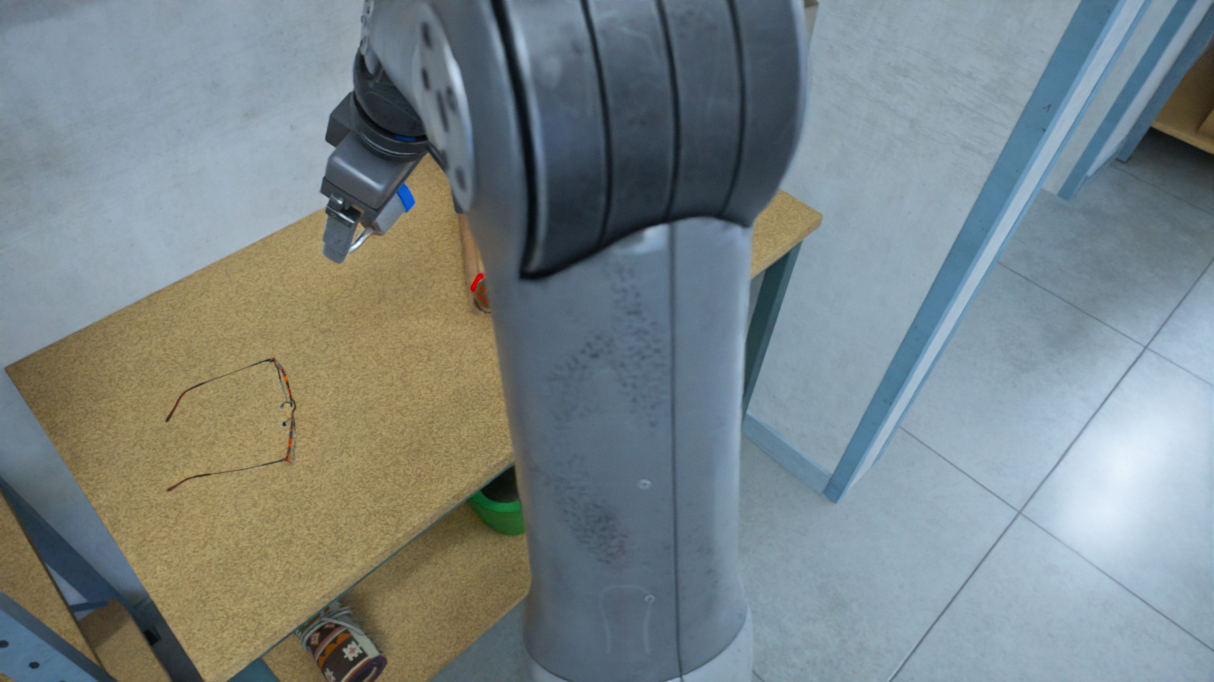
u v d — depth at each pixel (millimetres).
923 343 1158
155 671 1155
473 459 834
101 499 789
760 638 1350
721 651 333
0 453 948
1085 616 1396
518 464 297
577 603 309
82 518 1095
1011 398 1695
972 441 1621
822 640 1352
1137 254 1998
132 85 811
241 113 914
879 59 978
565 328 235
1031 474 1577
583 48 185
